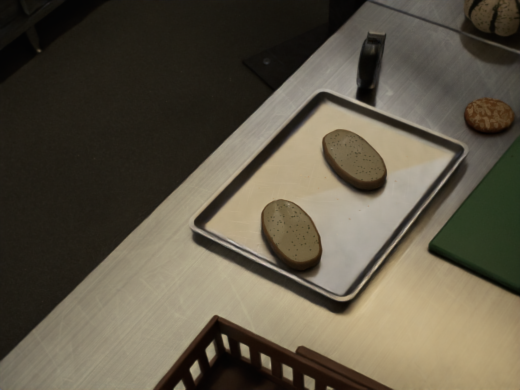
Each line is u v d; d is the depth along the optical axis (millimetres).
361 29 1291
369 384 813
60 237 2143
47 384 954
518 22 1222
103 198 2213
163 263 1046
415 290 1007
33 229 2162
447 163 1119
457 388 929
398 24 1294
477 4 1234
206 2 2676
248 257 1024
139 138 2336
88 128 2368
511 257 1013
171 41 2572
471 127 1160
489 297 997
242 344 974
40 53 2561
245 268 1037
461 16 1298
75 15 2666
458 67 1232
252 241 1057
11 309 2020
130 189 2228
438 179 1102
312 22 2596
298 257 1016
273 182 1113
